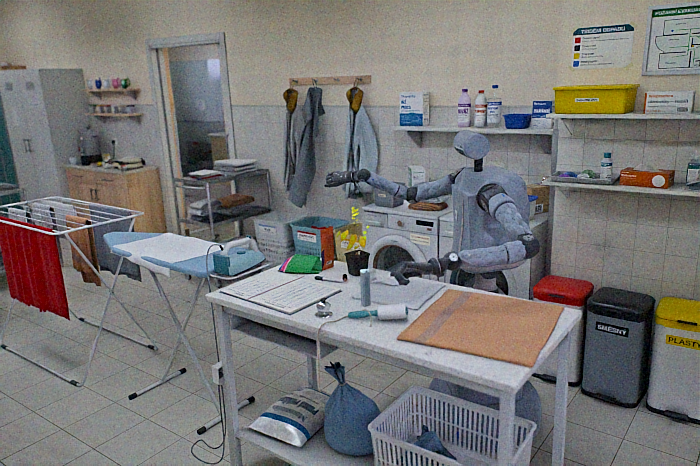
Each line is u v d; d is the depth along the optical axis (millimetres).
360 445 2370
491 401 2813
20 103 6799
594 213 3299
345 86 4610
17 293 3765
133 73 6215
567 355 2142
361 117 4467
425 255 3825
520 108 3816
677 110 2788
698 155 2886
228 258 2595
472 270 2635
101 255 3967
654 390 3002
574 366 3259
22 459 2850
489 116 3780
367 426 2377
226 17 5211
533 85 3733
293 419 2550
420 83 4208
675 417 2927
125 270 3848
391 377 3453
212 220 4845
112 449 2890
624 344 3006
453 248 2804
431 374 1865
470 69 3959
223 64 5356
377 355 1985
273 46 4961
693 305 2942
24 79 6612
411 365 1905
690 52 2853
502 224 2327
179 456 2813
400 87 4314
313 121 4758
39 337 4196
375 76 4422
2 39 7702
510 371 1726
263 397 3292
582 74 3169
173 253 2952
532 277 3466
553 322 2030
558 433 2237
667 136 2997
